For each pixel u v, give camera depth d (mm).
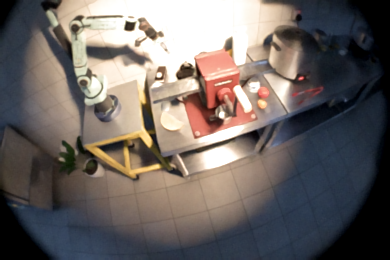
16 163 1062
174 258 1121
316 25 1146
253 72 816
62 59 923
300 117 1486
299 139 1564
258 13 1010
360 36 937
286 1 944
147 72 1222
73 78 1067
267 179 1415
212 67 721
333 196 1143
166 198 1457
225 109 902
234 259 1049
